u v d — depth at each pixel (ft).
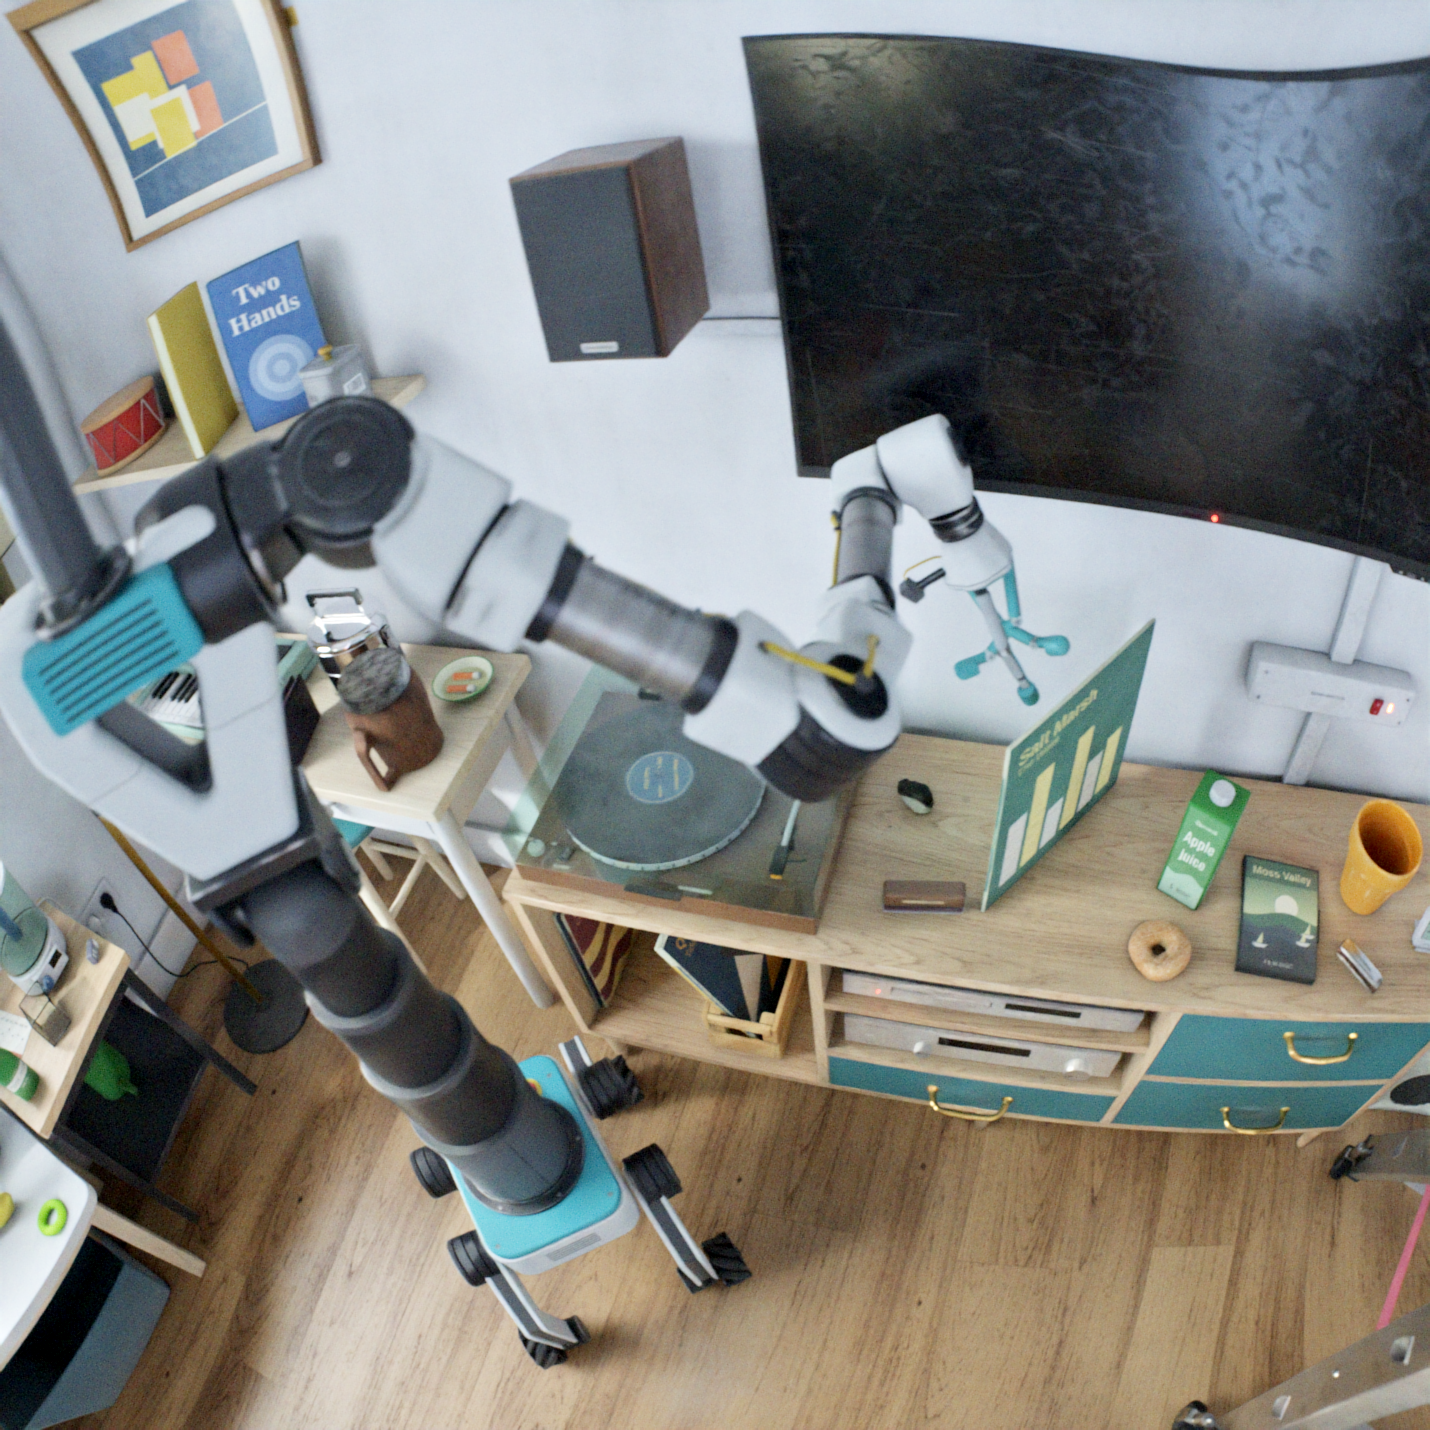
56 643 1.480
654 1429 3.953
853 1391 4.015
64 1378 3.564
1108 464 3.054
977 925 3.808
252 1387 4.031
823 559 4.087
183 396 3.538
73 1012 4.170
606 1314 4.536
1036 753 3.288
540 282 2.749
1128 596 3.701
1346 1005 3.131
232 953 6.657
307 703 4.770
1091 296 2.604
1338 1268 3.702
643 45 2.496
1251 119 1.838
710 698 2.092
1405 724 3.534
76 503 1.402
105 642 1.550
